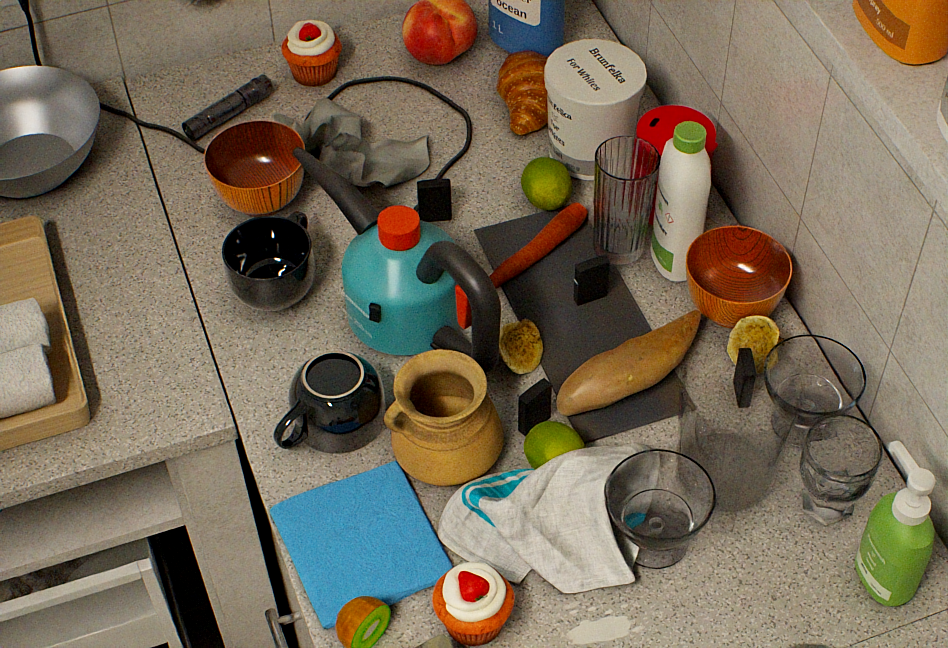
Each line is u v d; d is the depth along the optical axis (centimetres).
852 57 107.2
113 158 176.5
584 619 143.2
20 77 175.2
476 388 145.7
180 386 156.9
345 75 187.1
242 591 180.9
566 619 143.1
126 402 155.3
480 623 136.5
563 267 169.2
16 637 182.8
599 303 166.3
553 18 184.1
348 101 184.2
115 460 151.0
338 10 193.1
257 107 182.8
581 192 176.8
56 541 165.1
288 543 145.3
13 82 175.2
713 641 142.6
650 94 187.8
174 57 188.3
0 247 166.6
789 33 151.4
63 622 184.5
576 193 176.7
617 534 147.5
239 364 159.0
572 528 145.9
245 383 157.6
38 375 149.5
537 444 148.9
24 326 153.2
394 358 160.6
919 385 148.1
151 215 171.2
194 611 243.3
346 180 158.7
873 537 141.2
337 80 186.4
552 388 159.4
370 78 186.1
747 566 147.7
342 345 161.3
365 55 189.5
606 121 169.8
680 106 168.5
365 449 153.4
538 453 148.7
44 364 150.0
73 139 176.6
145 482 170.4
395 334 157.3
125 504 168.5
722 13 164.8
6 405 149.8
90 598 186.8
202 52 189.5
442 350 147.4
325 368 150.9
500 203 175.0
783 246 168.5
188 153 177.5
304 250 164.6
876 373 156.2
